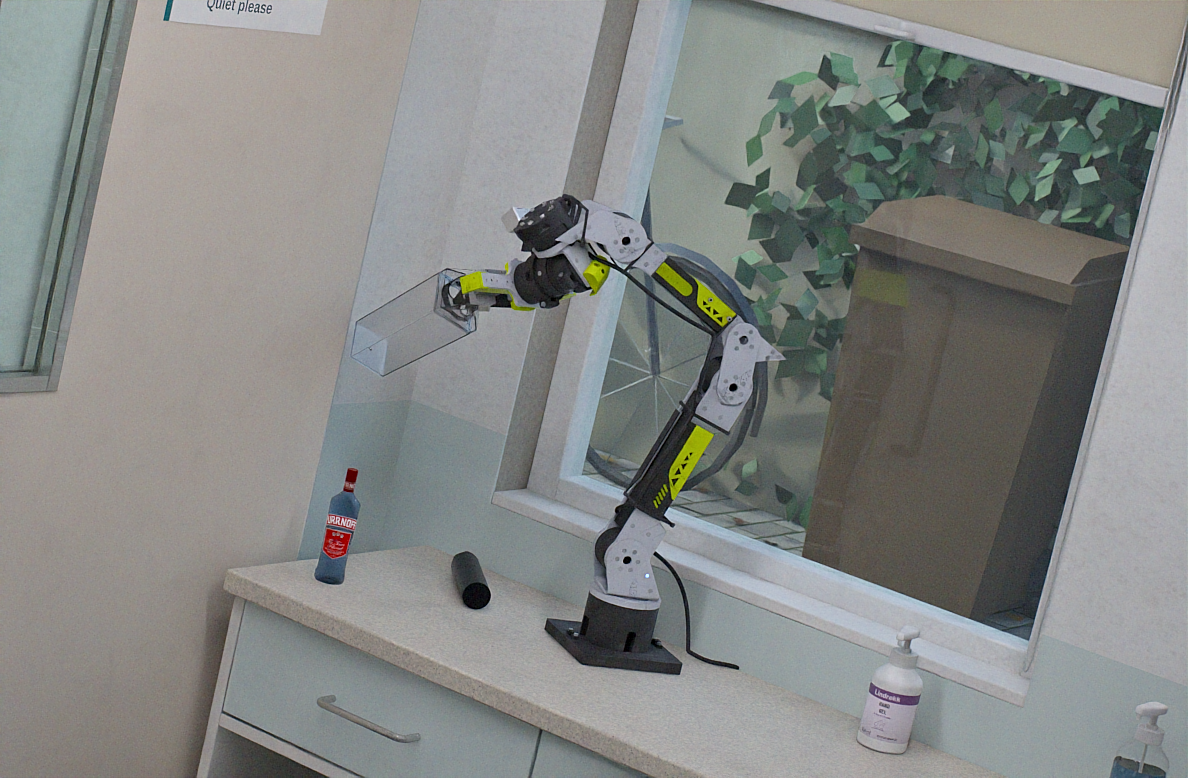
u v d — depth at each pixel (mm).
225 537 4046
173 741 4065
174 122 3762
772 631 4052
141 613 3945
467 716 3813
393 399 4369
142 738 4010
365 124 4067
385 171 4222
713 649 4103
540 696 3764
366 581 4111
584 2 4255
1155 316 3757
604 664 3949
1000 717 3857
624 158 4305
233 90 3836
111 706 3942
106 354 3767
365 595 4042
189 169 3806
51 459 3733
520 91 4312
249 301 3965
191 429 3935
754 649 4067
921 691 3923
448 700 3830
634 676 3941
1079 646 3799
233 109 3845
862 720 3854
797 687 4027
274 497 4110
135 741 4000
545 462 4365
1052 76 3897
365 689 3905
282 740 3988
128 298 3775
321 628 3926
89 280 3709
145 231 3769
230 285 3926
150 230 3776
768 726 3846
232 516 4047
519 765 3766
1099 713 3779
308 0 3908
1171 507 3735
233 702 4030
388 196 4241
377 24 4034
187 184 3810
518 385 4303
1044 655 3826
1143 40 3836
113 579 3883
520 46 4314
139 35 3673
